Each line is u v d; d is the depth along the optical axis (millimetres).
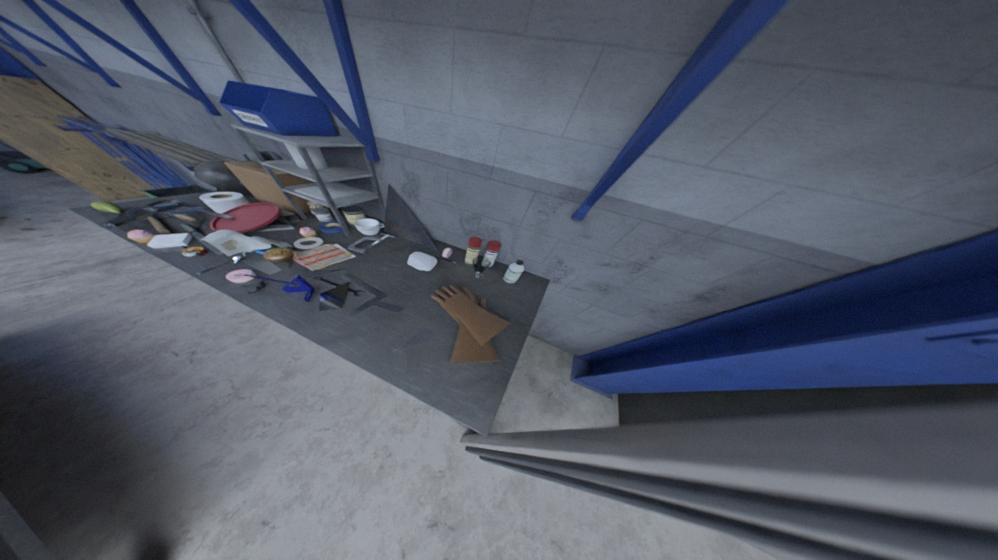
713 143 460
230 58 803
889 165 391
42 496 730
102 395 962
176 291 1449
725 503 177
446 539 799
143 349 1137
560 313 1227
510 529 845
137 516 729
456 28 486
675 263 706
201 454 868
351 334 619
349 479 881
